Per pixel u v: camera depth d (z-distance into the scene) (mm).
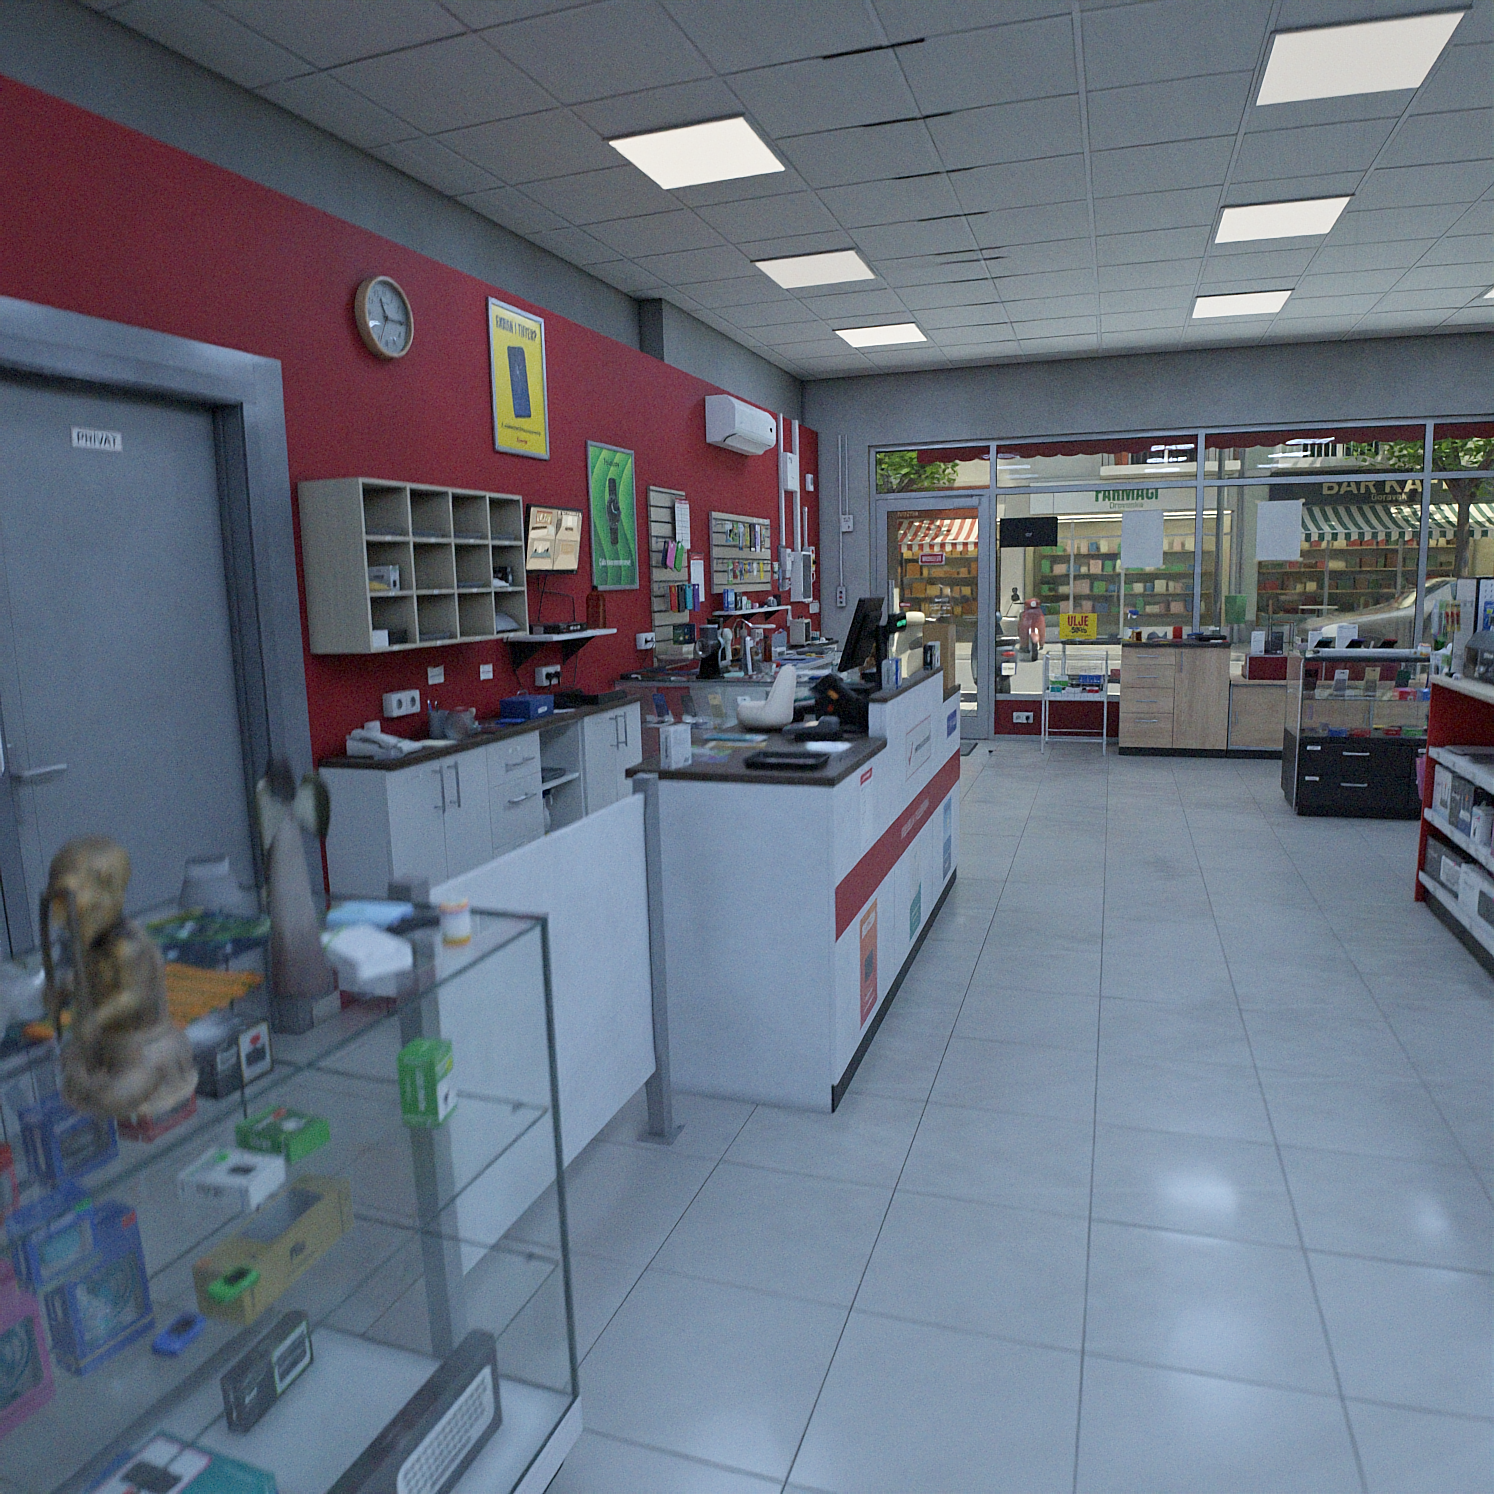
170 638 3079
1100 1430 1763
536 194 4636
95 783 2853
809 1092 2903
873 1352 1977
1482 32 3226
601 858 2423
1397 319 7212
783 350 8060
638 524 5897
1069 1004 3582
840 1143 2741
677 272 5918
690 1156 2698
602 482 5454
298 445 3412
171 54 3195
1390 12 3126
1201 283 6306
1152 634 8593
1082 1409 1813
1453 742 4385
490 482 4487
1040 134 4101
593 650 5431
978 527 9088
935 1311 2087
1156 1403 1817
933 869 4357
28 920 2557
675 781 2890
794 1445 1759
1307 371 7999
